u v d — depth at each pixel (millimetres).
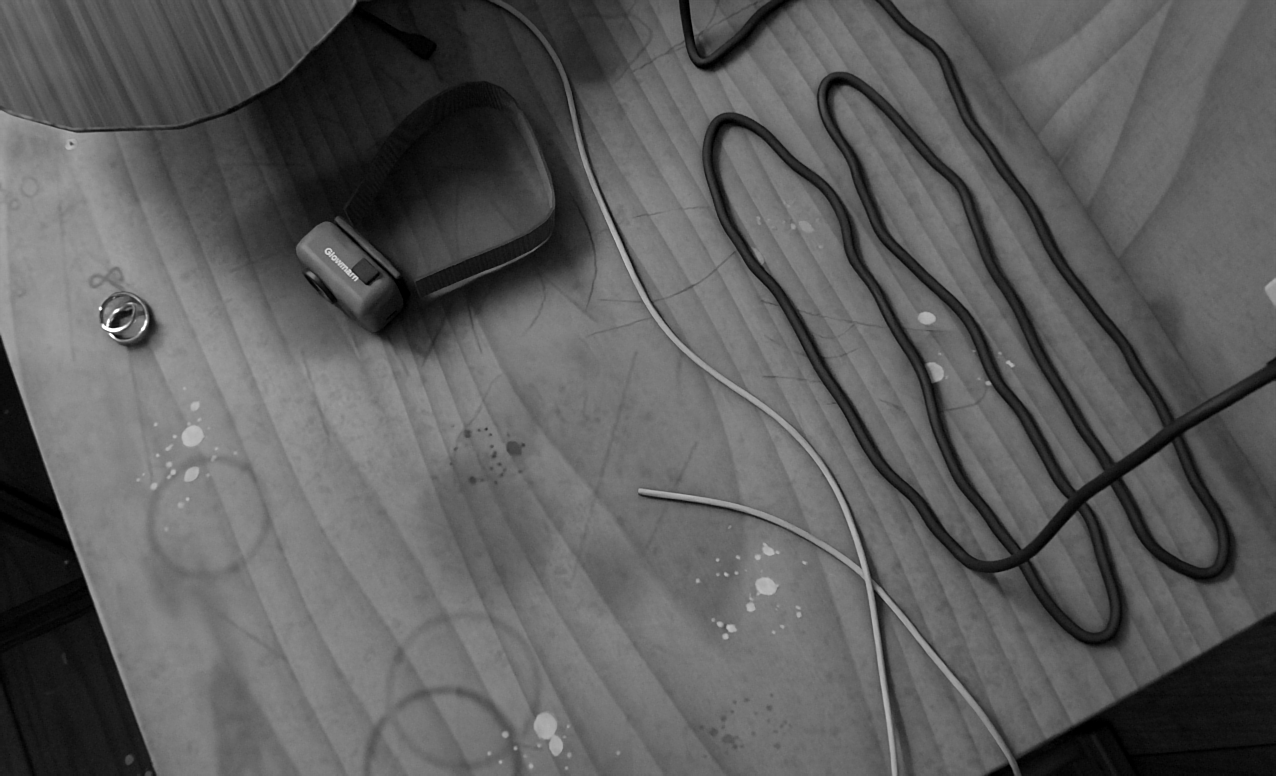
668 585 657
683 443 680
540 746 632
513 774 628
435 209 723
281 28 641
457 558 661
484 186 727
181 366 693
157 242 716
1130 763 1046
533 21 761
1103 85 650
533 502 670
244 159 733
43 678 1518
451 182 728
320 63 753
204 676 642
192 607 653
